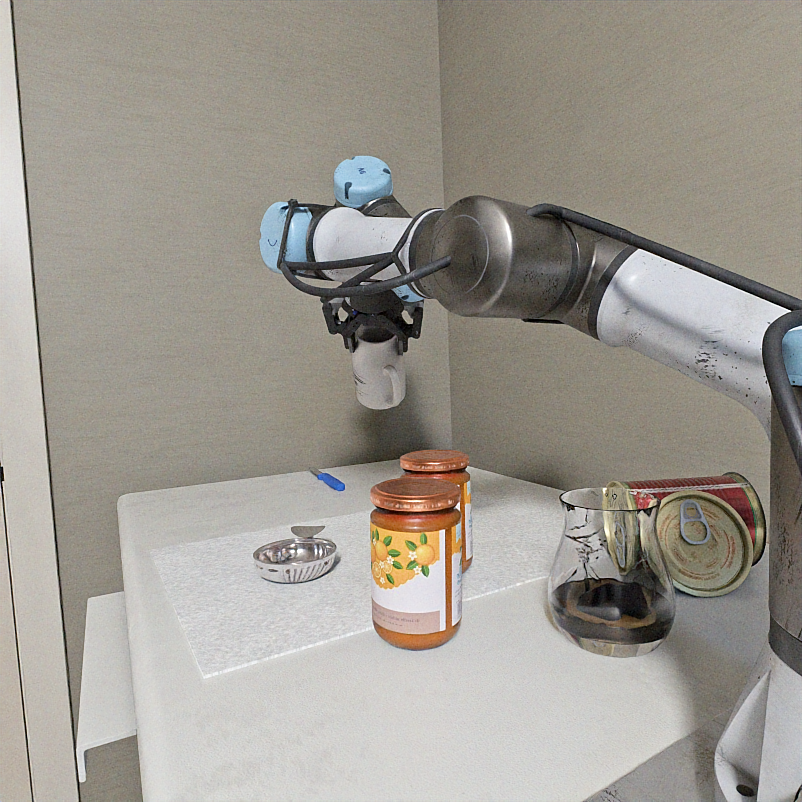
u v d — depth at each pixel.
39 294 0.973
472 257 0.344
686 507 0.510
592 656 0.395
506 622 0.451
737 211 0.727
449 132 1.293
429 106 1.303
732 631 0.422
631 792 0.258
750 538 0.496
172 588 0.541
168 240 1.063
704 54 0.750
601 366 0.945
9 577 0.973
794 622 0.208
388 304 0.729
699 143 0.765
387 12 1.244
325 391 1.221
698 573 0.492
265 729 0.329
